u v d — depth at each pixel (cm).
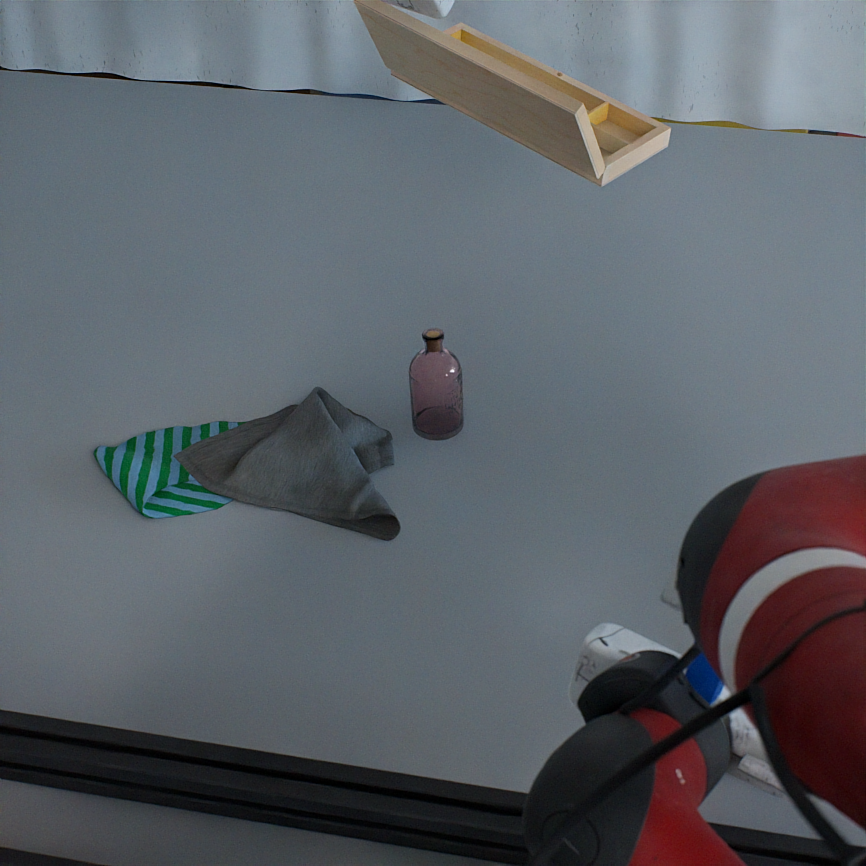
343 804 136.1
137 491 169.5
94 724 143.4
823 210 206.2
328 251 203.7
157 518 168.5
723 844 109.1
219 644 155.5
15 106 234.0
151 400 183.2
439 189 213.3
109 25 235.3
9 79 240.0
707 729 118.1
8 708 150.6
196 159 221.3
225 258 203.5
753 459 172.0
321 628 156.5
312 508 168.6
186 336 191.8
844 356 184.2
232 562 163.6
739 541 99.5
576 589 159.0
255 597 159.9
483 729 146.6
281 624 157.1
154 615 158.6
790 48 214.4
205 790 138.9
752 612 92.3
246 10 228.0
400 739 146.1
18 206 214.2
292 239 206.0
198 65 235.9
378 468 172.3
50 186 217.6
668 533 164.3
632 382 182.2
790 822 137.9
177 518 168.7
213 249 205.0
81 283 200.7
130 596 160.7
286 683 151.5
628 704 114.3
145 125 228.6
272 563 163.3
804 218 205.0
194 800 140.1
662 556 161.9
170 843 138.8
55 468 175.3
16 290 200.1
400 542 164.8
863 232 202.2
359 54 229.2
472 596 158.9
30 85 238.4
